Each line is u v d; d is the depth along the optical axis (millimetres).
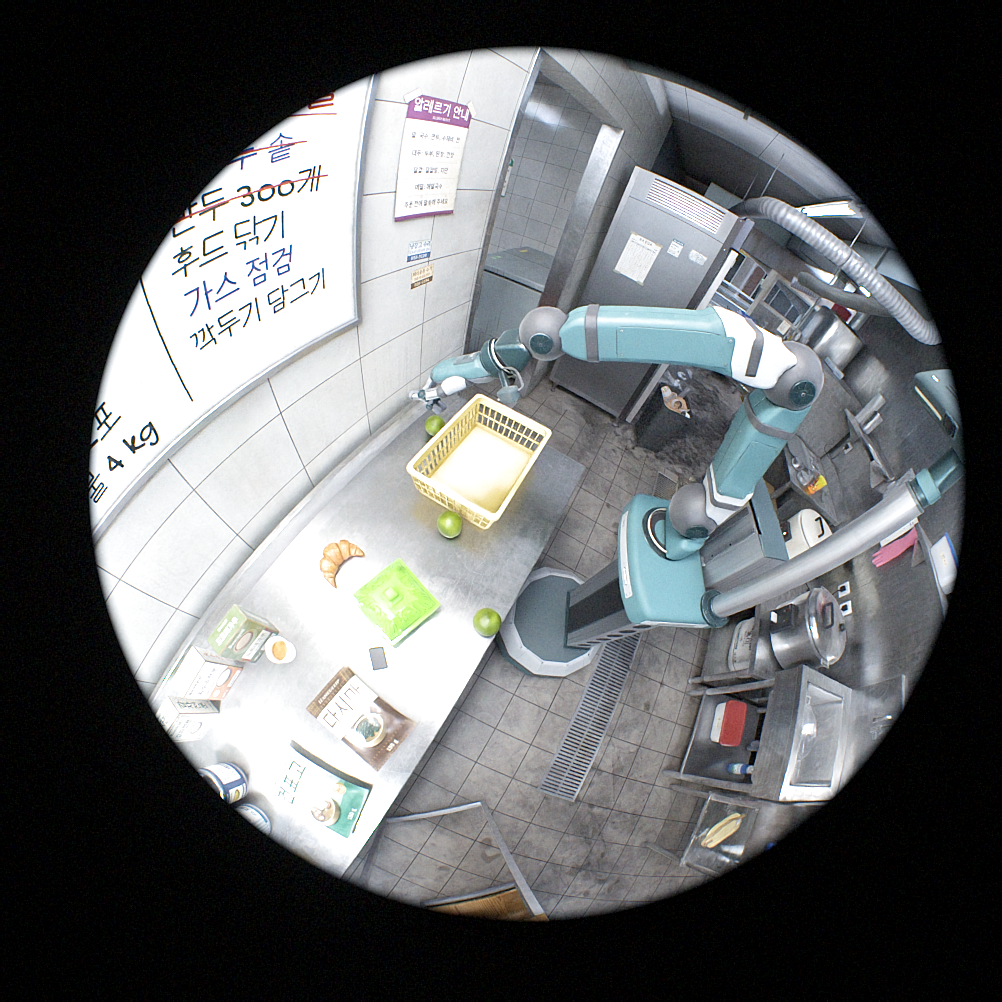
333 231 400
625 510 754
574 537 1995
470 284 945
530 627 1361
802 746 796
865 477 1478
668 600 592
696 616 587
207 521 458
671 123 1343
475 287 978
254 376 435
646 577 610
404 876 661
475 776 1092
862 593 1158
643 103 861
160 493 324
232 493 507
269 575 662
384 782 478
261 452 548
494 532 931
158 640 352
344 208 382
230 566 565
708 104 810
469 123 430
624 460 2528
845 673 991
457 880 710
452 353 1132
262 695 494
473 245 812
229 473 480
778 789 590
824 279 2887
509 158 626
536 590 1471
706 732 1264
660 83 775
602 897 711
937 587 563
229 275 280
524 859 849
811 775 693
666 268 1644
